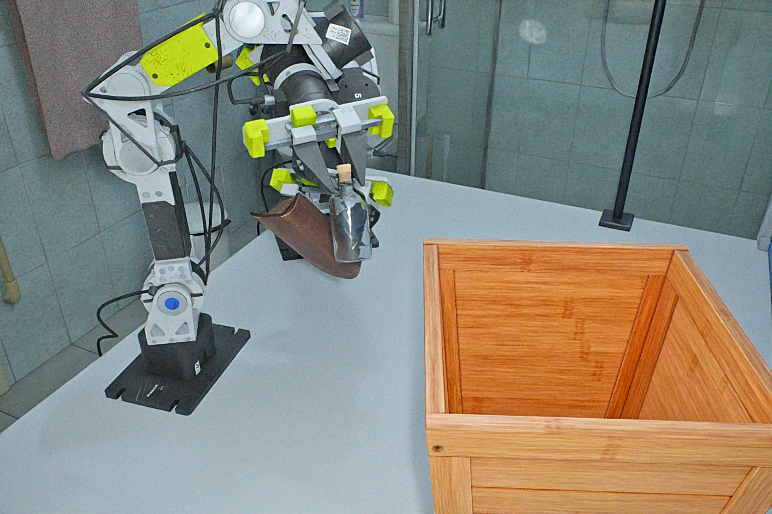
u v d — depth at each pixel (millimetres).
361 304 1083
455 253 620
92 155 2029
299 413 868
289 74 731
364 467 791
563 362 669
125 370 926
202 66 719
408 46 1794
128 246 2250
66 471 784
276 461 799
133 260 2286
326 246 842
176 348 880
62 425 848
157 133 751
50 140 1777
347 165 696
